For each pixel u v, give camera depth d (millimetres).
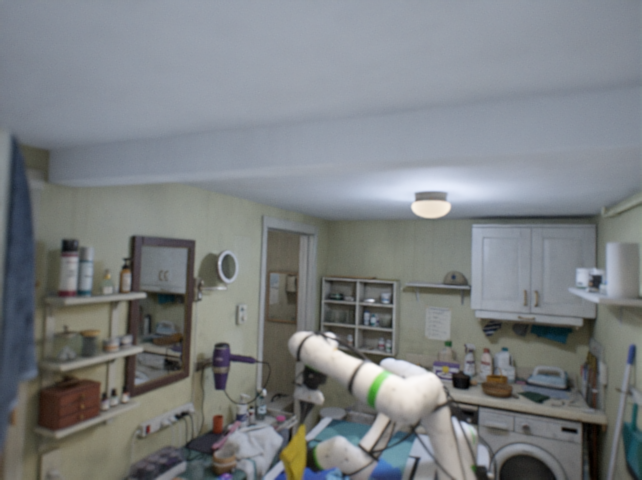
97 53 775
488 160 993
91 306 1721
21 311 955
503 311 3347
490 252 3158
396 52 734
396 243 3771
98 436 1758
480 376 3267
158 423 2020
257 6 612
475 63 765
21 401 1458
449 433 1389
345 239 3968
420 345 3634
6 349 792
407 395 1281
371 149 1052
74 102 1037
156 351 2031
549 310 2980
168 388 2125
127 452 1896
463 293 3514
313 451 1745
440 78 832
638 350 1997
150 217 2005
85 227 1693
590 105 867
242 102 999
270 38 701
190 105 1031
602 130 856
